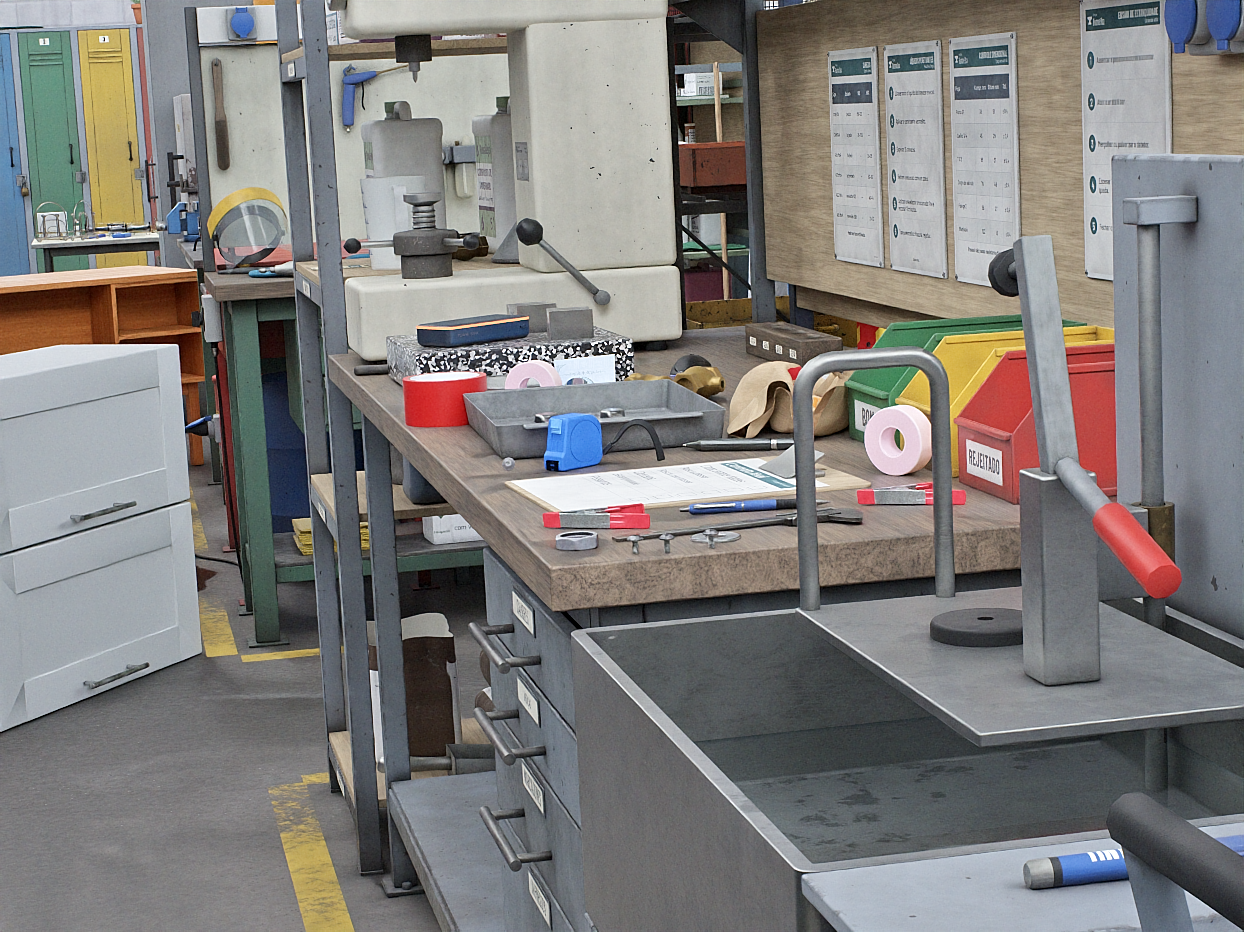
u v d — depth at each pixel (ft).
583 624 6.998
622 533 7.079
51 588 17.555
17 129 43.844
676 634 6.446
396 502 13.591
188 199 29.686
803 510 6.009
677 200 13.200
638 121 12.044
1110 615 5.826
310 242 14.615
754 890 4.657
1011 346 8.271
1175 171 6.168
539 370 9.791
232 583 22.152
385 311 11.856
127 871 13.736
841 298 12.379
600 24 11.935
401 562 19.655
